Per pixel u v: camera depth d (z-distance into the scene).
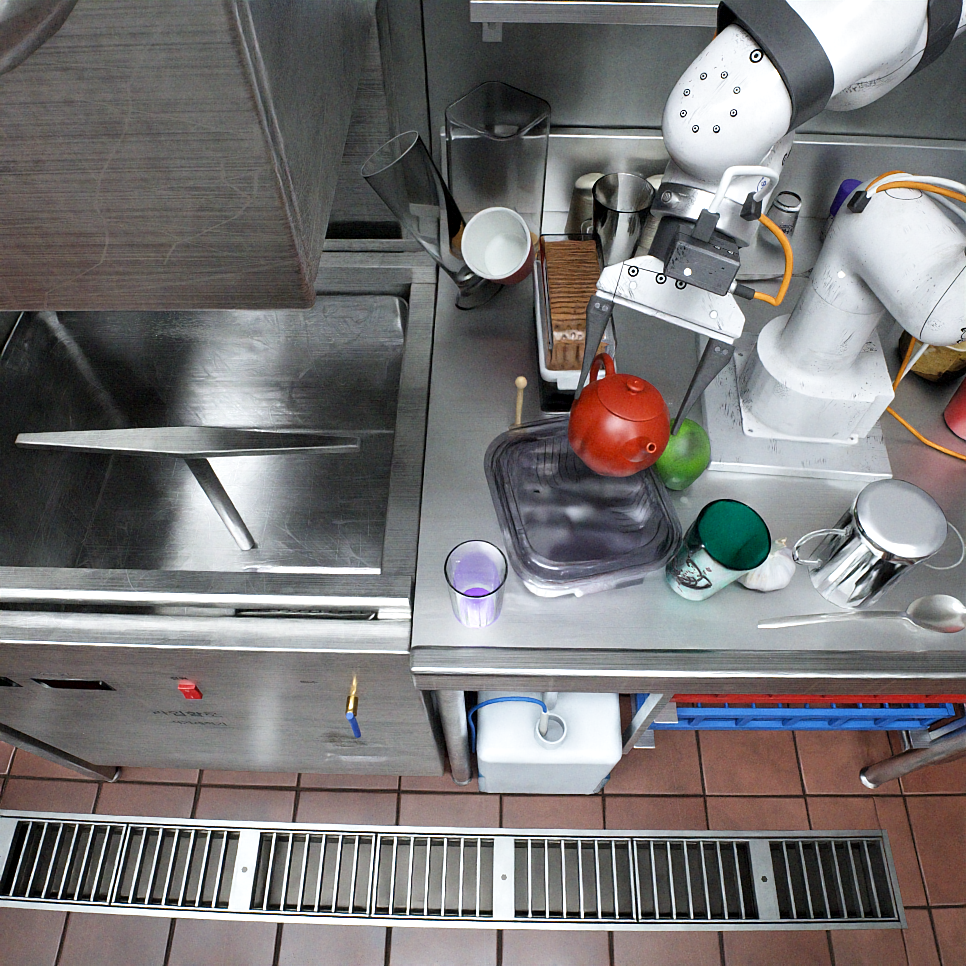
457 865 1.457
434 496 0.792
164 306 0.321
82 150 0.255
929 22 0.423
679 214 0.501
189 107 0.242
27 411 1.041
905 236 0.582
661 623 0.715
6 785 1.431
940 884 1.333
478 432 0.836
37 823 1.410
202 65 0.229
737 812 1.406
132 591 0.714
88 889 1.428
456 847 1.475
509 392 0.867
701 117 0.443
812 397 0.749
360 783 1.438
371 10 0.447
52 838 1.477
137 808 1.410
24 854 1.366
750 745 1.474
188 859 1.363
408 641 0.738
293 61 0.280
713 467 0.802
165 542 1.195
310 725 0.993
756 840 1.379
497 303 0.944
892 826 1.388
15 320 1.017
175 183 0.267
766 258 0.990
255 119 0.246
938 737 1.190
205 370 1.178
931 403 0.859
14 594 0.724
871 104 0.909
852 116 0.924
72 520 1.163
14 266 0.302
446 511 0.782
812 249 1.001
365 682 0.814
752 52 0.424
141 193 0.271
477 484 0.799
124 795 1.422
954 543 0.760
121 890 1.428
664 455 0.723
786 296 0.952
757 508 0.783
